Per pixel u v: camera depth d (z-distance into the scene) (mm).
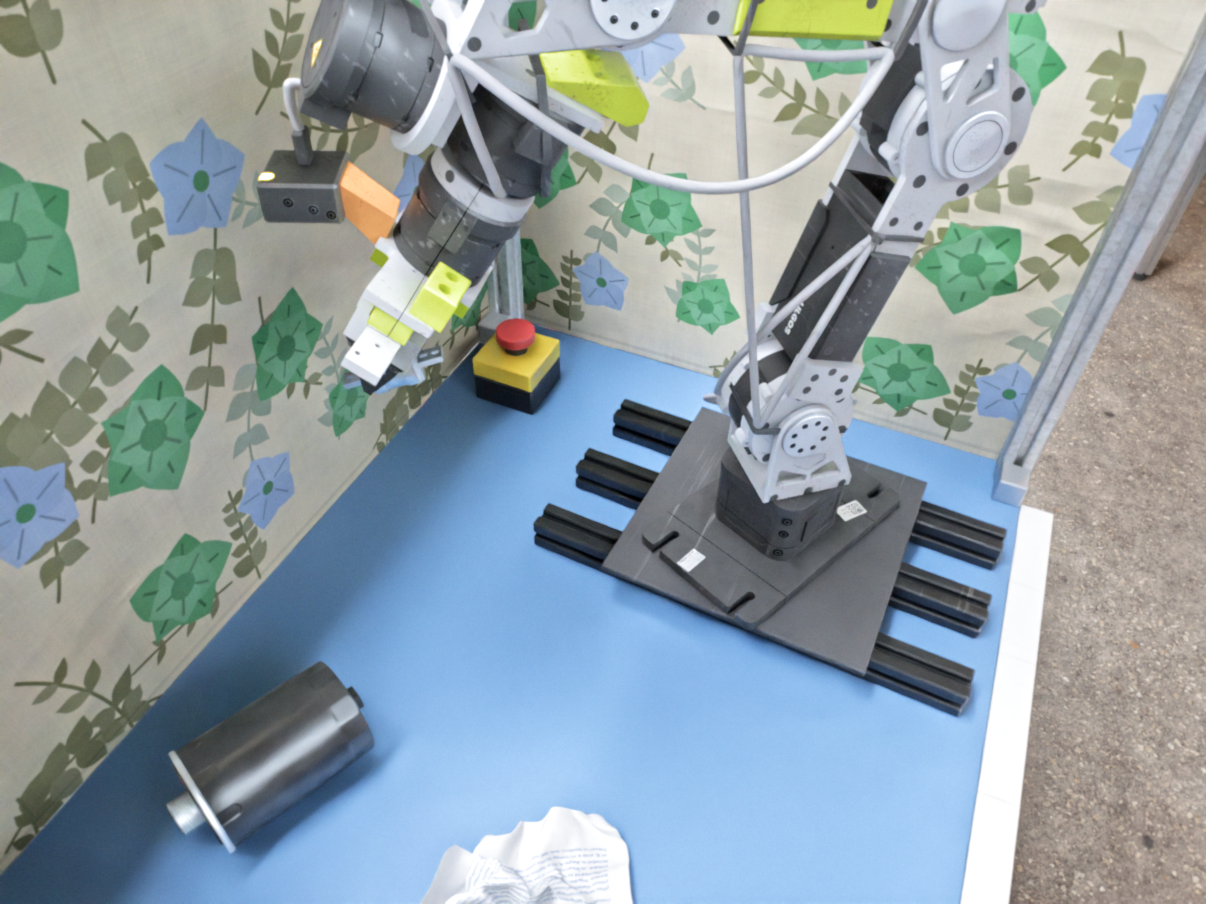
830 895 605
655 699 707
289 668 718
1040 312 788
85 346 536
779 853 624
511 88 425
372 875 607
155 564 648
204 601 712
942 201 554
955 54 477
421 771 660
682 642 745
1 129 451
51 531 554
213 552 704
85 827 624
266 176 471
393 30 402
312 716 609
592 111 453
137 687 670
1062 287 766
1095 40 640
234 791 576
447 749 672
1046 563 818
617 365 1000
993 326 815
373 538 815
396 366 502
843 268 579
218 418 663
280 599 765
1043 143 698
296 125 469
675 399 962
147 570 642
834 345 607
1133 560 1758
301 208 476
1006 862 627
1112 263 713
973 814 649
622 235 917
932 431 918
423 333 474
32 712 584
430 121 420
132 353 570
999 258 772
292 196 471
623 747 677
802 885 609
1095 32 637
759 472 716
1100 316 738
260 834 624
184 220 577
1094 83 657
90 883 598
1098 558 1759
